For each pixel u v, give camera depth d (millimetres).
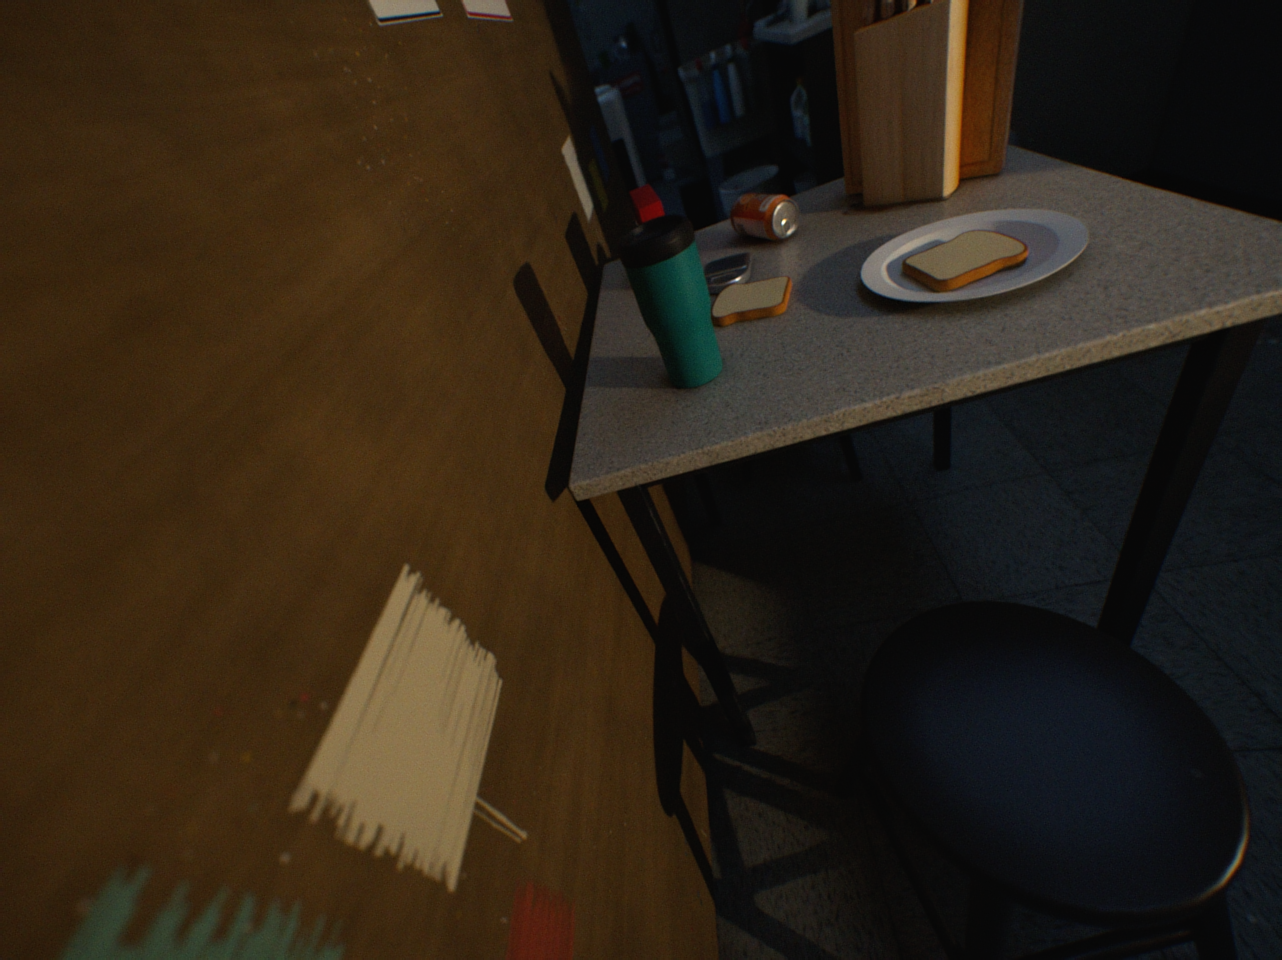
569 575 619
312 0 416
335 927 255
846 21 782
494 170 703
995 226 663
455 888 332
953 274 604
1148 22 1697
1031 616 608
